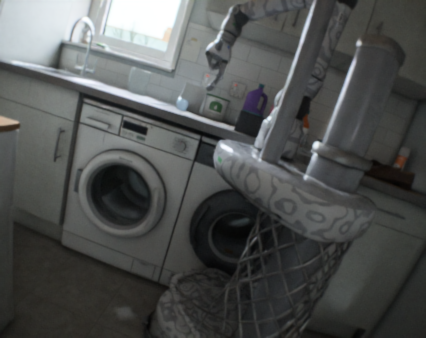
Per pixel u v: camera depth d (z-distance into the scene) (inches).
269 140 24.81
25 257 47.15
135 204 66.75
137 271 52.78
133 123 45.40
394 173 42.33
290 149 30.38
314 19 21.71
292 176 22.30
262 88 56.38
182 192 47.48
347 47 46.08
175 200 48.02
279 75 60.50
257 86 61.69
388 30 44.28
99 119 46.01
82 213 51.15
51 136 46.85
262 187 23.17
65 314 38.99
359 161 22.90
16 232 52.73
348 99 22.98
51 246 52.95
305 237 23.11
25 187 50.22
